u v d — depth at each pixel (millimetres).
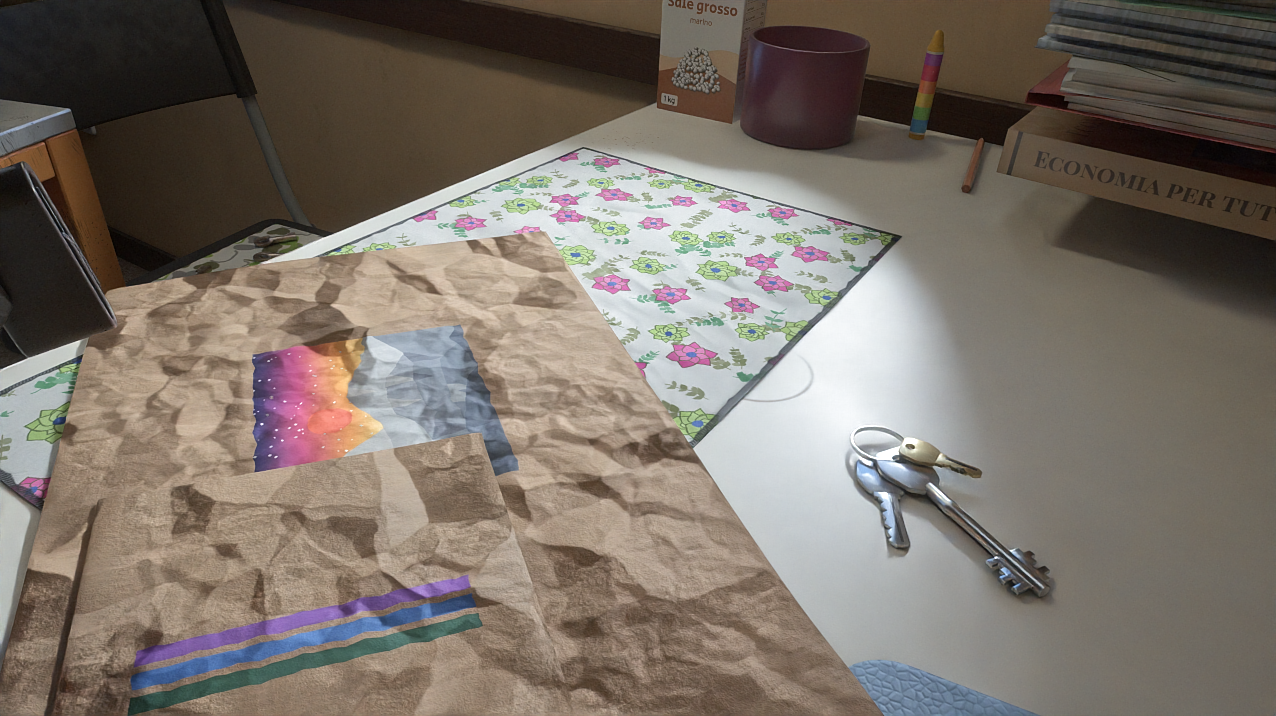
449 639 310
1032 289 575
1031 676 313
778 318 524
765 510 381
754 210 664
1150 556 368
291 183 1656
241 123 1659
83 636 305
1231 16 502
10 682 290
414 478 382
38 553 338
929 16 908
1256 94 499
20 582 328
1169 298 573
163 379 439
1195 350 517
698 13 810
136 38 1135
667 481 391
